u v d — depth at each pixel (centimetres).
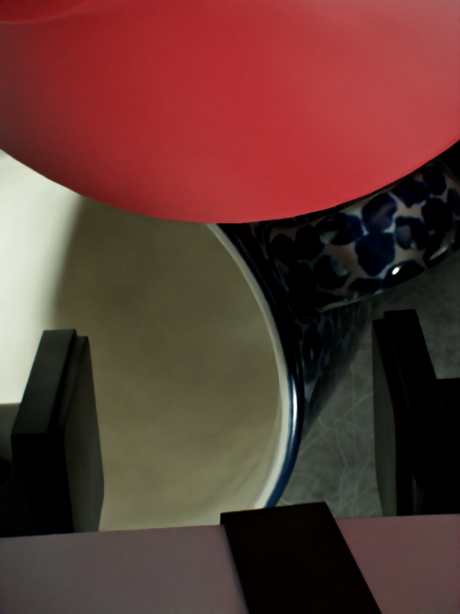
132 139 12.2
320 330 26.9
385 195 24.9
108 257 33.7
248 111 11.5
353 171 12.1
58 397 21.1
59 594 15.0
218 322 34.5
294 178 12.2
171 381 33.5
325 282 25.3
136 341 33.8
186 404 33.0
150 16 10.7
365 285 25.0
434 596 14.5
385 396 21.3
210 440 31.6
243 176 12.3
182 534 16.3
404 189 25.0
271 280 24.7
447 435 19.6
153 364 33.7
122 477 30.4
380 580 14.8
